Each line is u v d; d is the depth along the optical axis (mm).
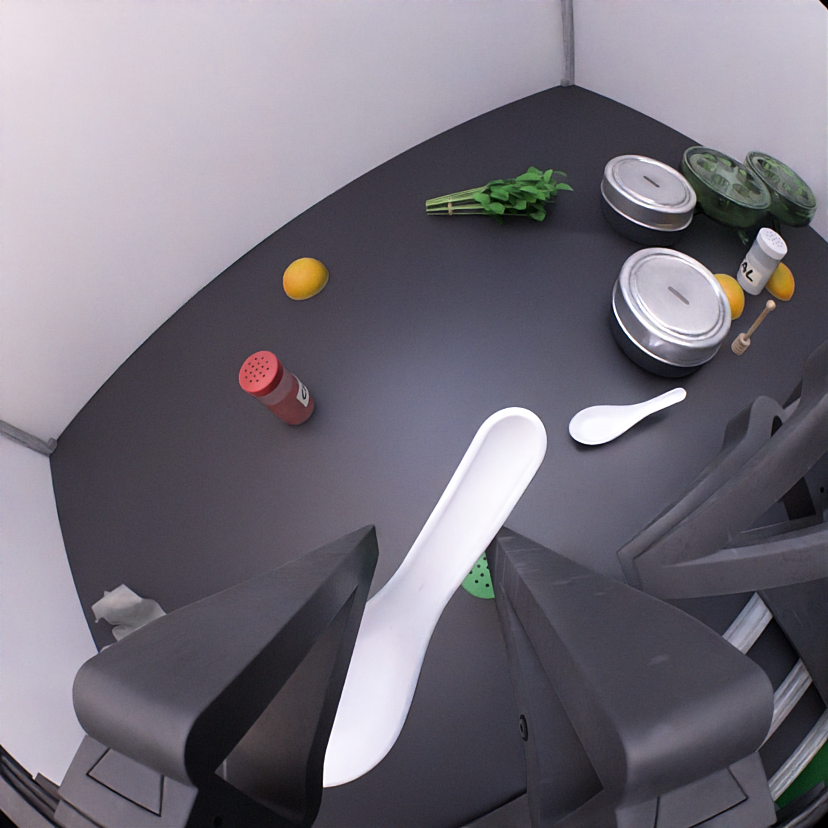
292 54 428
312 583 65
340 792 310
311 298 585
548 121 677
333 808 300
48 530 499
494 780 292
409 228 604
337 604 72
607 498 392
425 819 280
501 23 537
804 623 235
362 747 100
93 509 531
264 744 53
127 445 562
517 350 482
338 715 109
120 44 256
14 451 509
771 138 408
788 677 232
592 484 402
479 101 692
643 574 70
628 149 603
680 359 373
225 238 621
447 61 574
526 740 55
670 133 613
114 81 296
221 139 480
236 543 459
